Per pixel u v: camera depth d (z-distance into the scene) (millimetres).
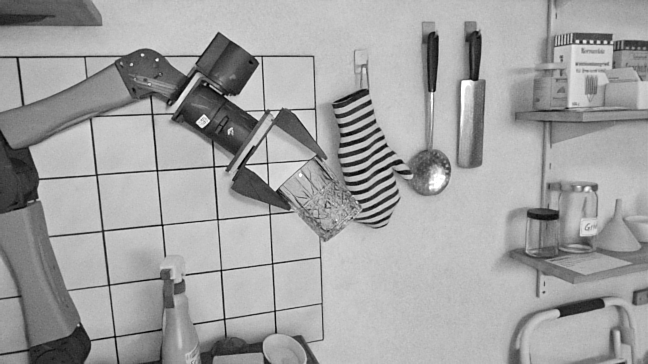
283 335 950
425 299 1085
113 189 838
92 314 856
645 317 1333
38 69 774
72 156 809
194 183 880
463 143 1042
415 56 990
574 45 1014
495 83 1061
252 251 934
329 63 934
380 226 988
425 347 1104
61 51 785
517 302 1173
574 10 1102
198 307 916
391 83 982
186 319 777
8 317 812
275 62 895
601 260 1031
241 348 882
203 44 855
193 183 880
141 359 895
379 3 949
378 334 1059
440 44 1004
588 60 1030
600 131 1179
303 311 987
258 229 931
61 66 784
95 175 826
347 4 928
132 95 629
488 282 1135
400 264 1051
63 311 659
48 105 608
